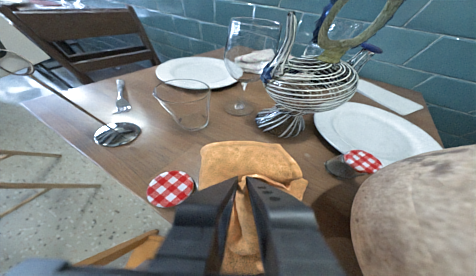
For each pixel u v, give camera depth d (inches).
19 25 15.73
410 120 13.51
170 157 8.46
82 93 11.96
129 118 10.41
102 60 22.66
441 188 2.80
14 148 35.83
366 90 16.58
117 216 27.84
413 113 14.46
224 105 12.55
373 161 7.15
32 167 32.95
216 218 2.27
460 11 12.77
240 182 5.41
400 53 16.69
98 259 13.33
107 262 14.50
